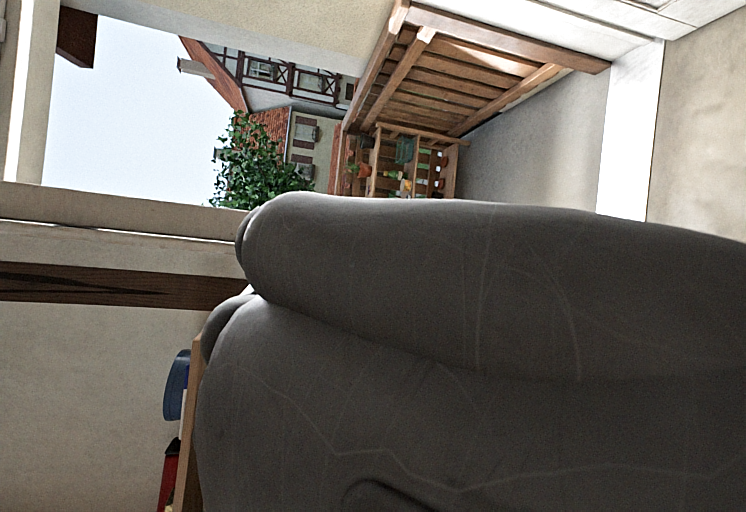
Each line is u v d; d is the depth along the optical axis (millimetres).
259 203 7961
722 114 1008
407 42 1461
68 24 1580
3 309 735
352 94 18992
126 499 798
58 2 912
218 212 376
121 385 790
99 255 765
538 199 1724
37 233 315
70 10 1584
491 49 1493
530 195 1787
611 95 1365
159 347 809
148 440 806
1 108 763
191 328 825
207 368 52
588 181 1433
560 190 1583
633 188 1233
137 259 784
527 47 1318
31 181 877
